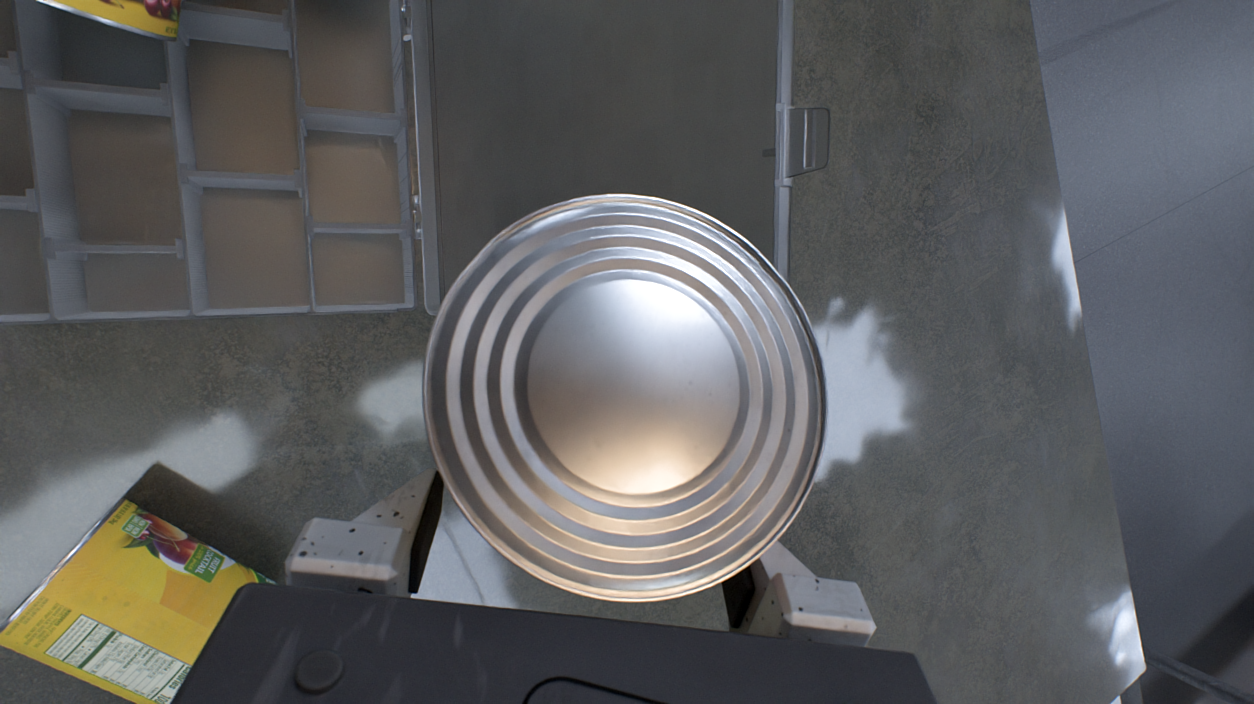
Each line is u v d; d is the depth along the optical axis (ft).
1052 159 2.172
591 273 0.412
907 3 1.855
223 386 1.264
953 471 2.134
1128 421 6.930
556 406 0.384
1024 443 2.265
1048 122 2.145
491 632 0.338
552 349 0.392
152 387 1.218
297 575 0.364
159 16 0.929
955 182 2.004
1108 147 6.328
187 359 1.236
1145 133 6.536
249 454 1.294
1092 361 6.577
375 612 0.335
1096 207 6.351
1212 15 6.771
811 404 0.417
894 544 2.057
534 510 0.366
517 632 0.341
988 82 2.016
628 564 0.370
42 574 1.182
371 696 0.299
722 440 0.398
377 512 0.427
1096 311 6.520
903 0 1.848
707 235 0.433
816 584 0.424
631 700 0.322
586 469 0.378
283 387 1.307
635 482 0.381
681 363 0.406
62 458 1.176
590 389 0.390
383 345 1.375
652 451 0.388
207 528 1.278
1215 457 7.697
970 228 2.051
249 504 1.304
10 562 1.162
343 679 0.303
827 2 1.744
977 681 2.290
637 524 0.376
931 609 2.157
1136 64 6.365
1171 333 7.081
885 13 1.827
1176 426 7.304
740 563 0.383
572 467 0.376
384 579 0.368
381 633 0.326
